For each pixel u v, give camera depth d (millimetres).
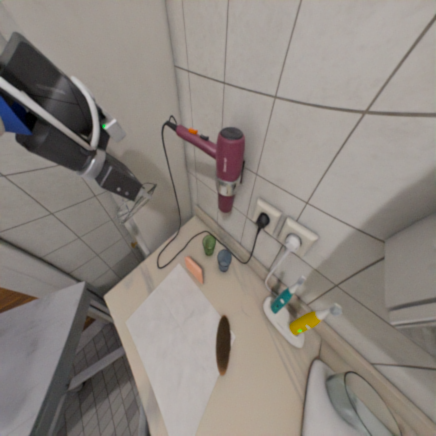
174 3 385
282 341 486
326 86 252
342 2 220
